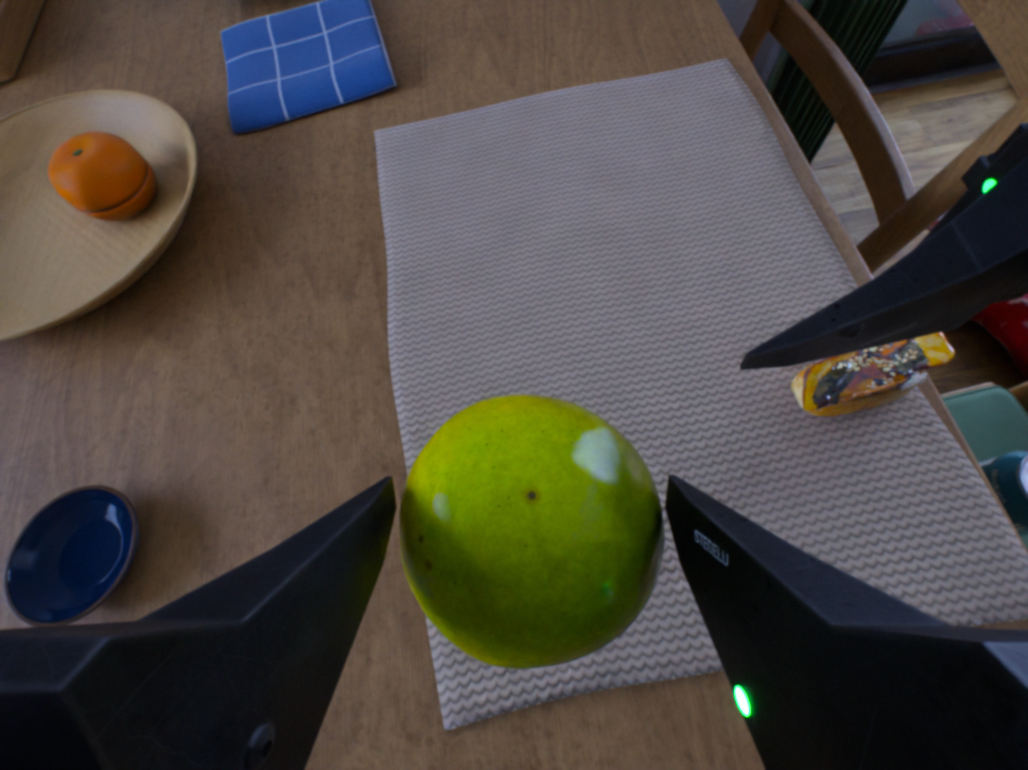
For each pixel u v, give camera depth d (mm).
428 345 306
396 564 259
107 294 314
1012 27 367
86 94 393
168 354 325
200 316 336
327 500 276
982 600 225
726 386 279
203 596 75
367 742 228
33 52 484
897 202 462
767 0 583
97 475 295
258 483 284
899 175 463
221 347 324
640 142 360
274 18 449
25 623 264
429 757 224
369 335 317
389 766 224
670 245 321
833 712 67
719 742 216
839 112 539
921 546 236
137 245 363
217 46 460
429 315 315
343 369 309
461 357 301
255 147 399
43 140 400
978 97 1257
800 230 315
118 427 307
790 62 966
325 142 394
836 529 243
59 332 341
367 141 390
